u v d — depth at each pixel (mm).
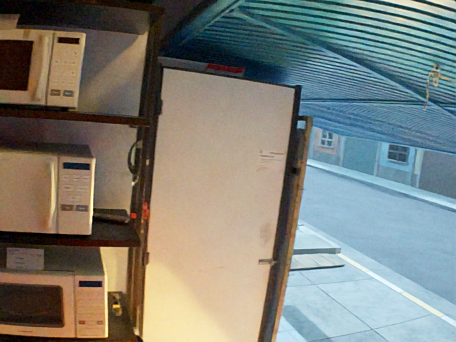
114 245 1380
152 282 1945
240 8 1243
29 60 1184
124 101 1772
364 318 3882
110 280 1901
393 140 3602
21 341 1300
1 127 1579
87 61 1673
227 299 2127
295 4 1075
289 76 2176
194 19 1420
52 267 1366
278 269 2345
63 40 1209
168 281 1977
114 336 1472
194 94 1849
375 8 914
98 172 1787
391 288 4760
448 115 1795
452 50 968
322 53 1509
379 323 3767
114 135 1784
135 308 1607
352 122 3280
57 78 1229
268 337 2351
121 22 1461
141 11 1271
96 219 1602
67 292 1338
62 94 1246
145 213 1641
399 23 963
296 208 2087
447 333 3465
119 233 1463
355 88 1956
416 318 3879
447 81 1273
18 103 1196
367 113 2588
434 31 900
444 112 1700
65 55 1224
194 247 1995
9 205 1218
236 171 2003
